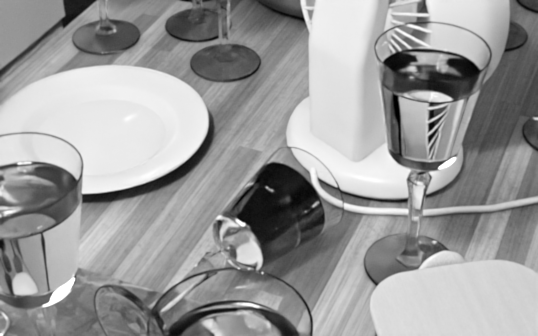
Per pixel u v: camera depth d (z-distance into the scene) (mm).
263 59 1031
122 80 973
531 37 1062
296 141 881
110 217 832
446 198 848
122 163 883
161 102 947
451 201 845
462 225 820
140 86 965
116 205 844
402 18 786
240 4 1127
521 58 1029
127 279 772
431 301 558
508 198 847
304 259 789
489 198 847
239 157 897
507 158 892
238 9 1118
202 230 818
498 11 754
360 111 814
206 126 905
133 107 954
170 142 893
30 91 955
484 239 806
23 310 744
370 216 830
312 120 868
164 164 862
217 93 981
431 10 741
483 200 845
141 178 846
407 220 825
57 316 739
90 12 1115
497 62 791
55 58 1036
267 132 927
